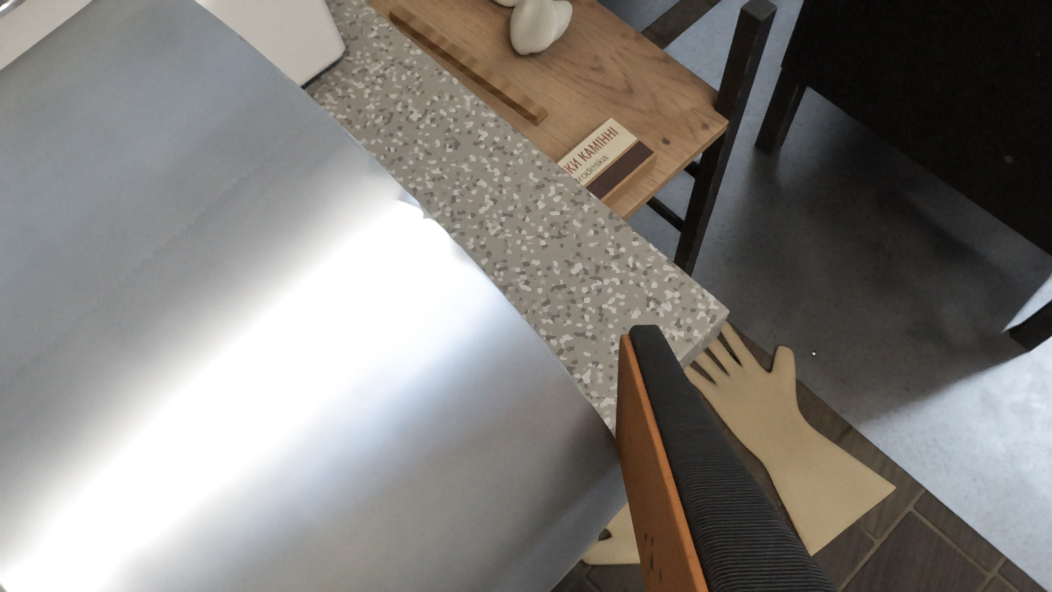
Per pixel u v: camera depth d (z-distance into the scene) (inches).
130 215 3.23
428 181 15.42
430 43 36.86
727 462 2.91
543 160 15.52
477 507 3.61
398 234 3.34
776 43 59.81
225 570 3.14
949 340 50.07
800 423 47.94
